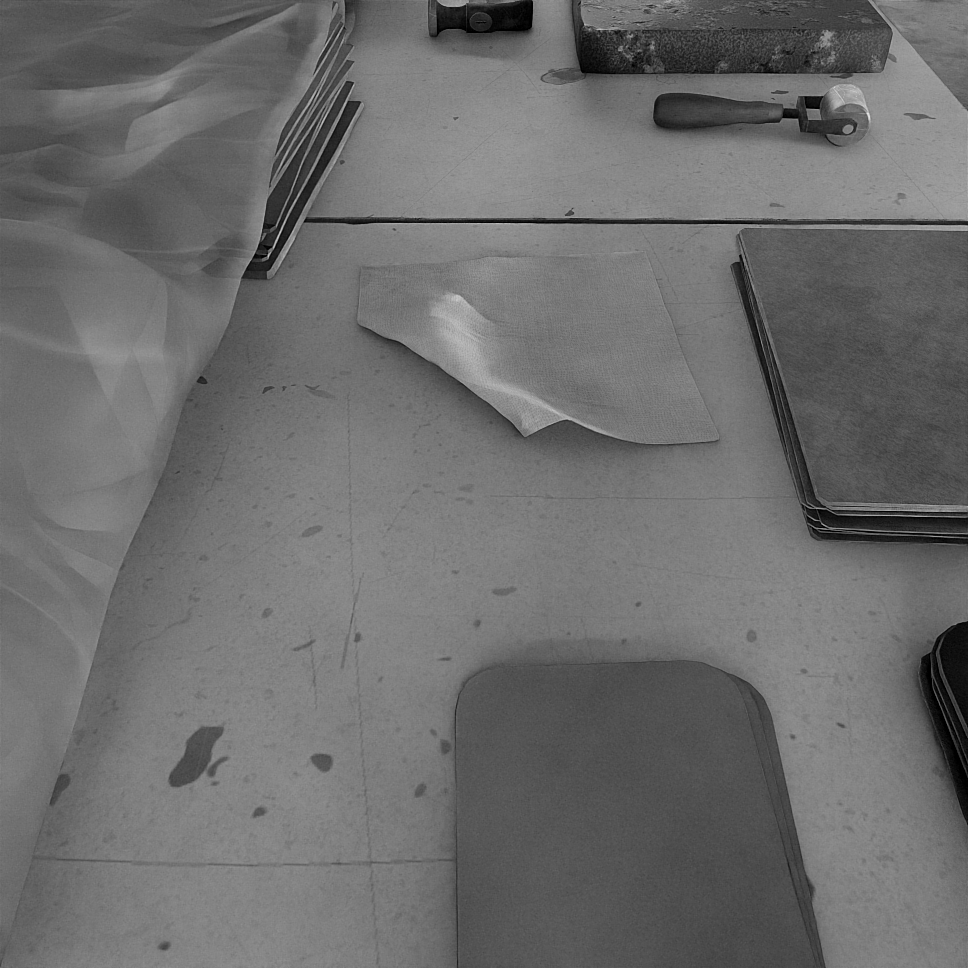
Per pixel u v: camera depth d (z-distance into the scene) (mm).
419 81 859
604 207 673
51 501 356
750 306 571
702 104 749
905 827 330
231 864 324
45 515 357
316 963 300
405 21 985
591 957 294
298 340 557
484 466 472
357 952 302
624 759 345
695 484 460
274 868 323
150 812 339
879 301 531
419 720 365
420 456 479
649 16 863
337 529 441
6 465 342
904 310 524
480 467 472
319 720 366
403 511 450
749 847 320
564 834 324
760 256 570
